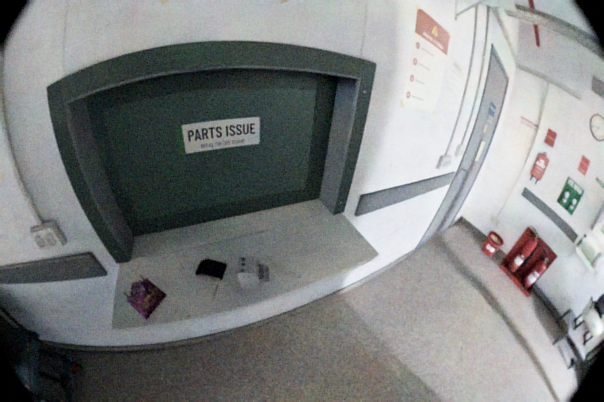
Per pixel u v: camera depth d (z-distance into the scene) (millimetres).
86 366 457
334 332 1192
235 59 353
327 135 723
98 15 136
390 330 1191
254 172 678
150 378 667
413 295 1446
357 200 853
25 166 157
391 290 1498
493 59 796
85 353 536
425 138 849
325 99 634
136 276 449
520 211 1501
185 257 552
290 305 1193
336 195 751
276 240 666
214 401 686
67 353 415
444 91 727
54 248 299
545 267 1018
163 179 533
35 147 170
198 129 510
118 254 447
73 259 347
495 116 1291
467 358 863
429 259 1798
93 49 179
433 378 810
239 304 458
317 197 885
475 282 1497
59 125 199
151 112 414
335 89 627
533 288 1205
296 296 1144
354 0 364
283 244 655
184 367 822
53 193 254
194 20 270
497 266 1646
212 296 450
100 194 371
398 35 477
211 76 442
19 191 154
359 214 887
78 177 285
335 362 1004
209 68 341
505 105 1350
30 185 186
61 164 248
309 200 873
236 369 902
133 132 413
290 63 409
